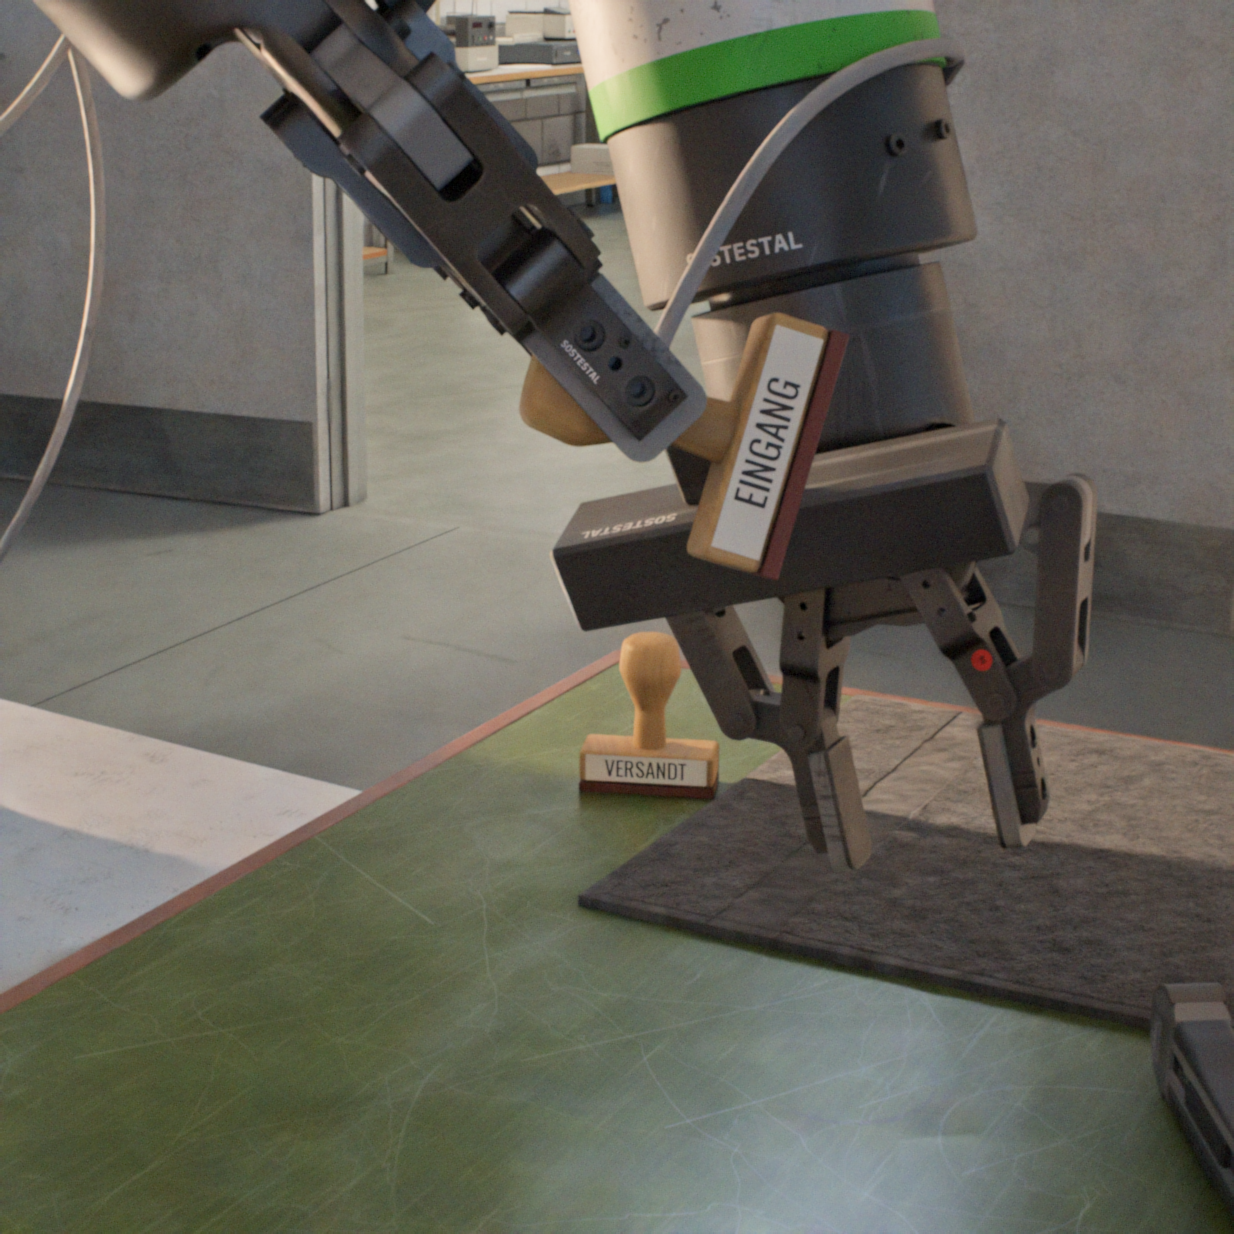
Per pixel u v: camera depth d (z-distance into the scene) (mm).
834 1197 644
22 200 5410
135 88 454
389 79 425
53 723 1265
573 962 794
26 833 1109
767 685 707
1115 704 4036
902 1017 754
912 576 658
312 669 4202
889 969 784
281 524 5223
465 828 912
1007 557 4587
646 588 615
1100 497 4464
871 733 1010
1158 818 913
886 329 637
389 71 427
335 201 5172
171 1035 736
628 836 906
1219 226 4214
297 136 459
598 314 475
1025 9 4281
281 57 437
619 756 945
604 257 9543
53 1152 661
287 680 4139
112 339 5404
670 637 941
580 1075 714
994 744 664
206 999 762
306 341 5185
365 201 463
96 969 782
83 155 5304
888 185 623
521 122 10805
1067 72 4276
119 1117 683
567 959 796
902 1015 755
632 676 934
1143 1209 635
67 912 1019
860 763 974
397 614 4542
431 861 880
